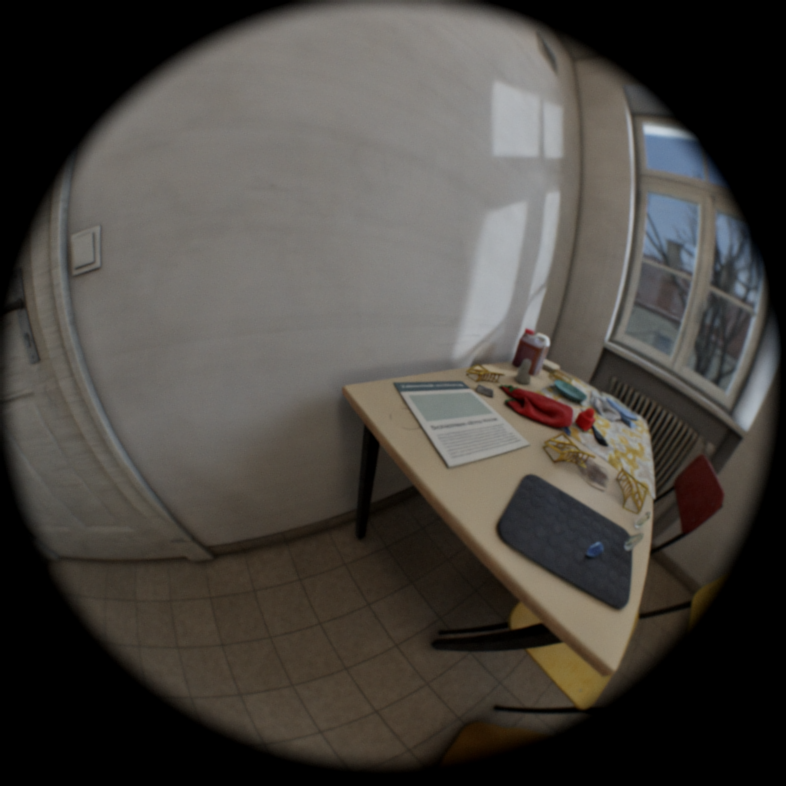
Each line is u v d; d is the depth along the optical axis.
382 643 0.435
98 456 0.228
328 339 0.492
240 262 0.318
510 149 0.427
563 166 0.571
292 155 0.252
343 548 0.787
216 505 0.512
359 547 0.803
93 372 0.198
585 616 0.097
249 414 0.466
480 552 0.210
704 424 0.412
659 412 0.658
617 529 0.190
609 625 0.071
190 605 0.347
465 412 0.477
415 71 0.191
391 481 0.931
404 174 0.370
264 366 0.439
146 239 0.188
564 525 0.221
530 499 0.271
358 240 0.413
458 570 0.726
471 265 0.598
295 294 0.406
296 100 0.176
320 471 0.676
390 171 0.354
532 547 0.199
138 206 0.145
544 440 0.415
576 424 0.486
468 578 0.688
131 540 0.338
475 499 0.278
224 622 0.356
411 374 0.680
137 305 0.229
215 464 0.463
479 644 0.246
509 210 0.562
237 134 0.174
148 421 0.319
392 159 0.338
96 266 0.135
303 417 0.552
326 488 0.732
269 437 0.522
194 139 0.136
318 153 0.271
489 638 0.240
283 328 0.426
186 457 0.407
